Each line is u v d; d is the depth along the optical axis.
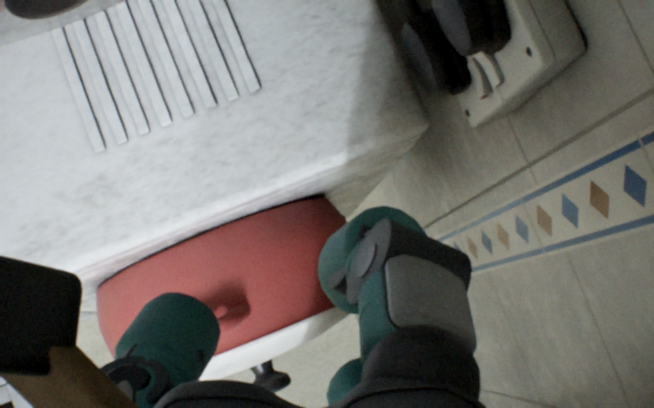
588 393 0.631
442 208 0.835
